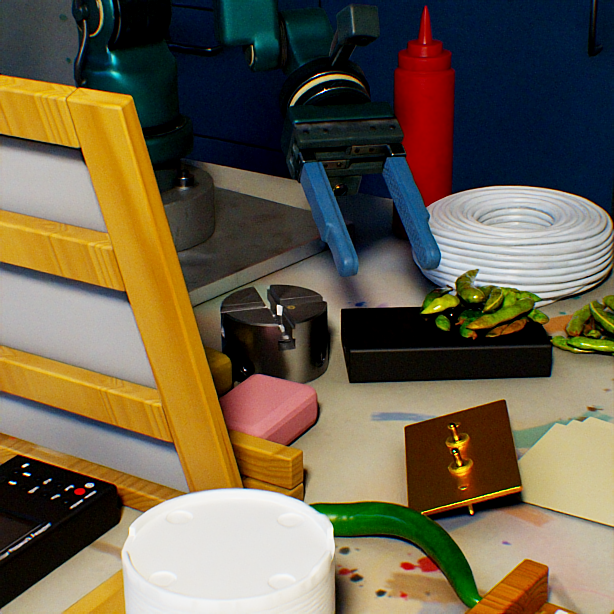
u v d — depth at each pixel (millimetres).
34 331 887
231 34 1136
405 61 1317
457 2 2550
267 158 2899
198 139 2987
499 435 939
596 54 2432
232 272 1254
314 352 1084
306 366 1082
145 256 763
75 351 877
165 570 691
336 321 1195
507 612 755
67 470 911
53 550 851
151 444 895
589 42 2392
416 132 1330
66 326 865
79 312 849
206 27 2886
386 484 946
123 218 753
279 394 1001
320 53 1133
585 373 1097
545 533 888
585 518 898
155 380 827
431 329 1107
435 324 1116
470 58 2570
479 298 1092
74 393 881
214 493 751
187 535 720
